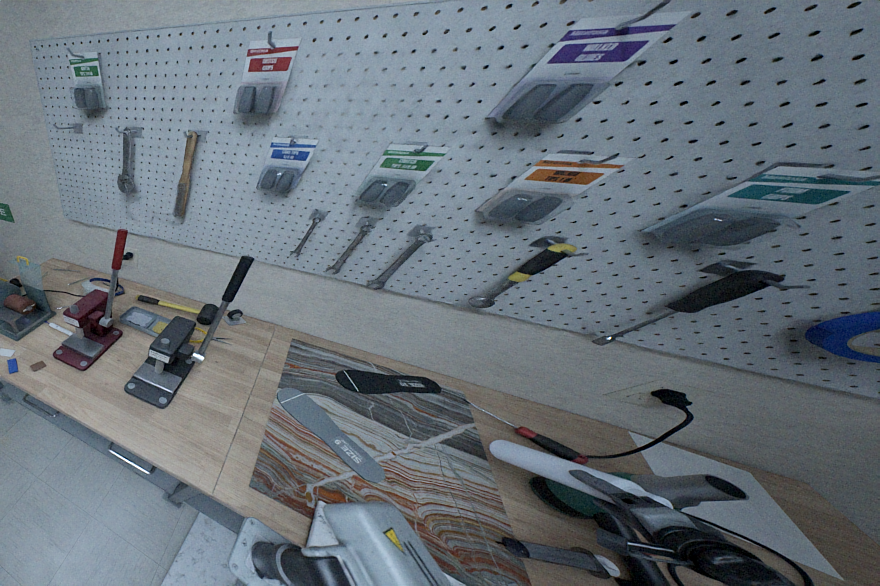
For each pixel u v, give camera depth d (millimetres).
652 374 609
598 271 526
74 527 1126
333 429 687
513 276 550
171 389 742
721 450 644
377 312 811
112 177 903
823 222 389
